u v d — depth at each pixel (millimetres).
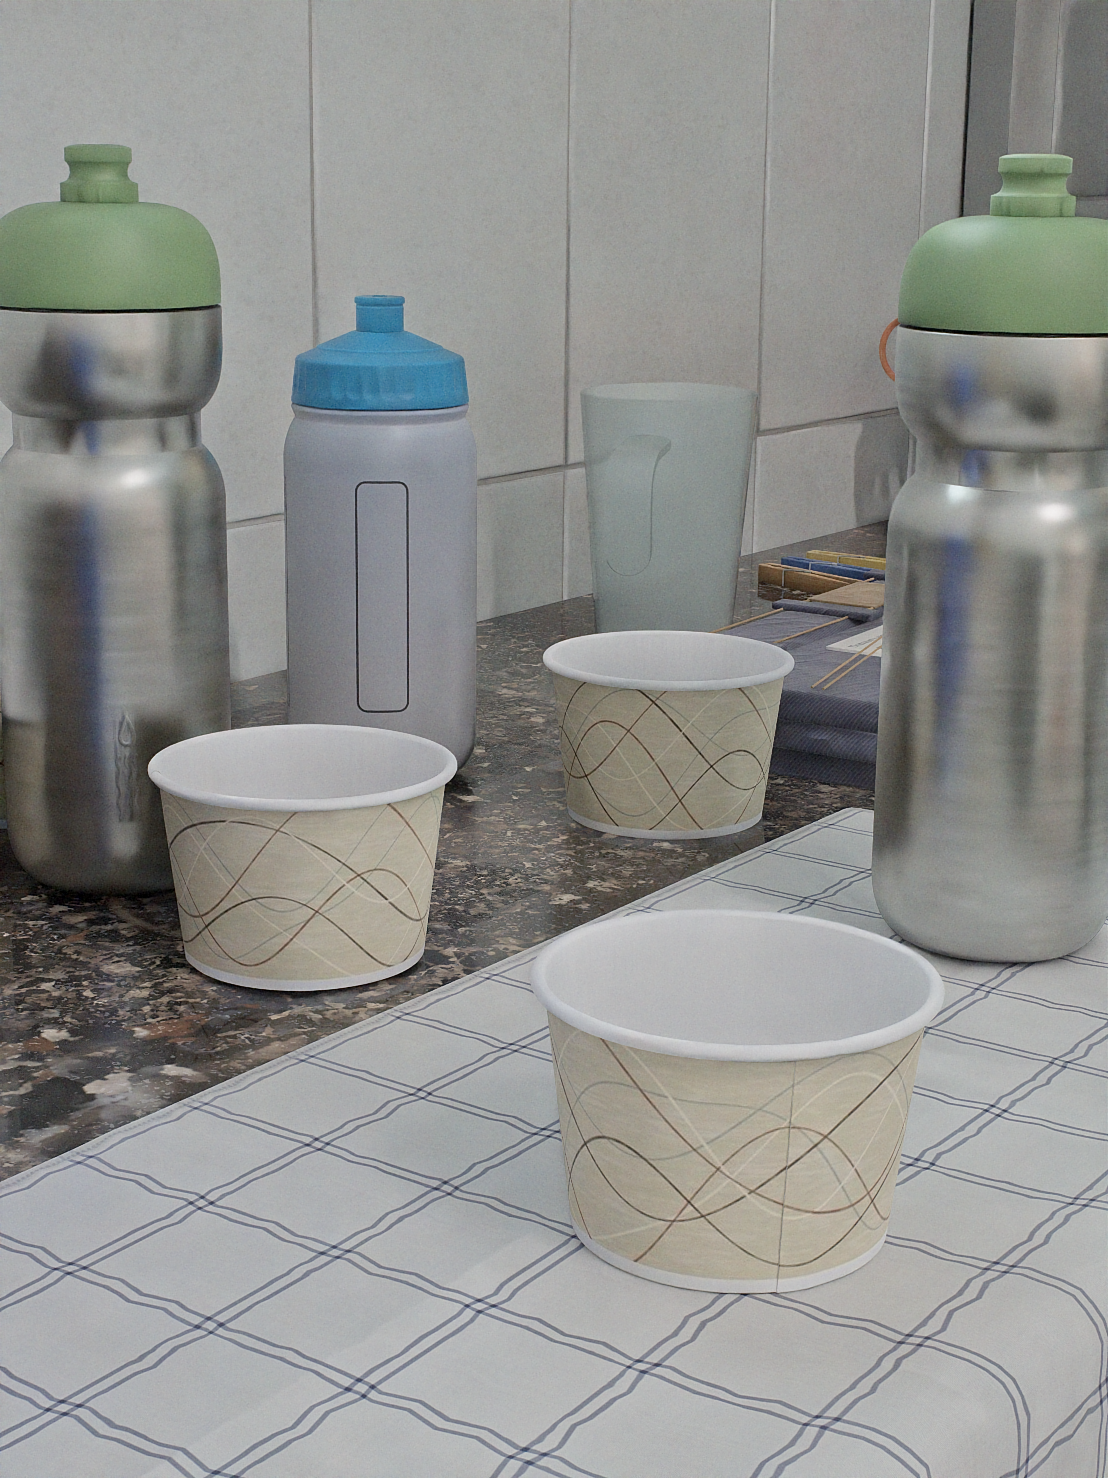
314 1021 657
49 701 736
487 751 955
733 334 1390
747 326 1401
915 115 1531
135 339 709
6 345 716
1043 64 1673
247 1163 563
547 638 1178
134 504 721
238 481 1064
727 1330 486
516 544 1244
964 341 657
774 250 1413
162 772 699
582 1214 519
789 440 1462
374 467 856
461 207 1164
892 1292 502
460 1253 517
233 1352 475
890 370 1505
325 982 678
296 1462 435
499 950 717
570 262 1246
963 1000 677
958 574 672
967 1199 548
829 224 1461
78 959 705
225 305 1040
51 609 728
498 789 898
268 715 1011
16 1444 441
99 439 720
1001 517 665
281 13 1041
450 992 679
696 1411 454
